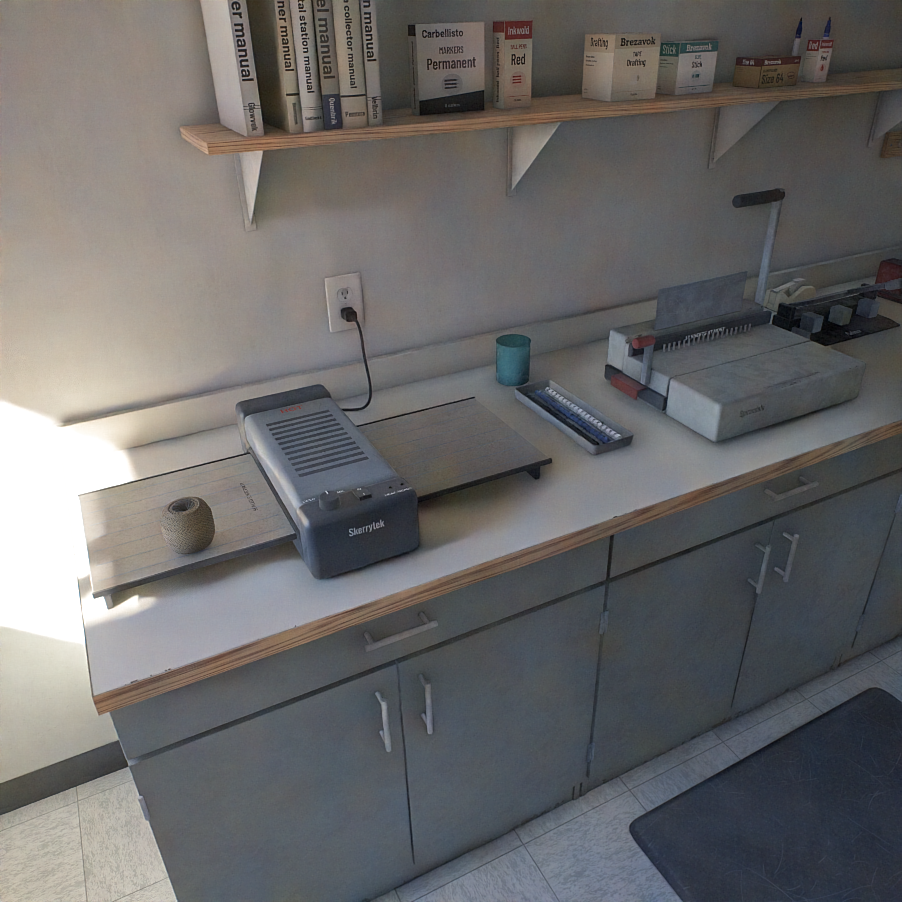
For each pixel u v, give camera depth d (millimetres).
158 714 1144
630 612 1580
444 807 1587
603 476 1446
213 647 1079
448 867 1722
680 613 1667
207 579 1210
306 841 1433
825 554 1841
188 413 1609
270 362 1663
